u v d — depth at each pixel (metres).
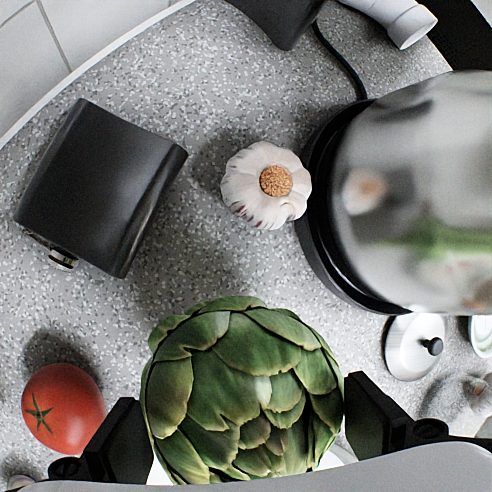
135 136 0.199
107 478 0.072
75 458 0.070
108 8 0.166
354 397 0.104
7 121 0.178
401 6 0.236
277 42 0.242
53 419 0.155
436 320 0.280
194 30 0.230
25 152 0.197
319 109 0.260
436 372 0.302
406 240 0.156
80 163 0.189
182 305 0.231
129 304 0.221
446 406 0.293
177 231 0.230
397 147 0.152
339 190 0.200
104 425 0.087
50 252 0.187
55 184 0.184
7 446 0.188
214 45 0.235
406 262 0.163
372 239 0.179
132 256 0.201
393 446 0.075
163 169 0.201
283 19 0.215
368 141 0.176
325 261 0.240
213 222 0.237
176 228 0.230
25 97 0.176
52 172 0.182
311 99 0.258
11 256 0.196
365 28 0.275
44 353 0.202
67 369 0.180
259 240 0.247
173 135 0.228
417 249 0.152
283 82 0.251
